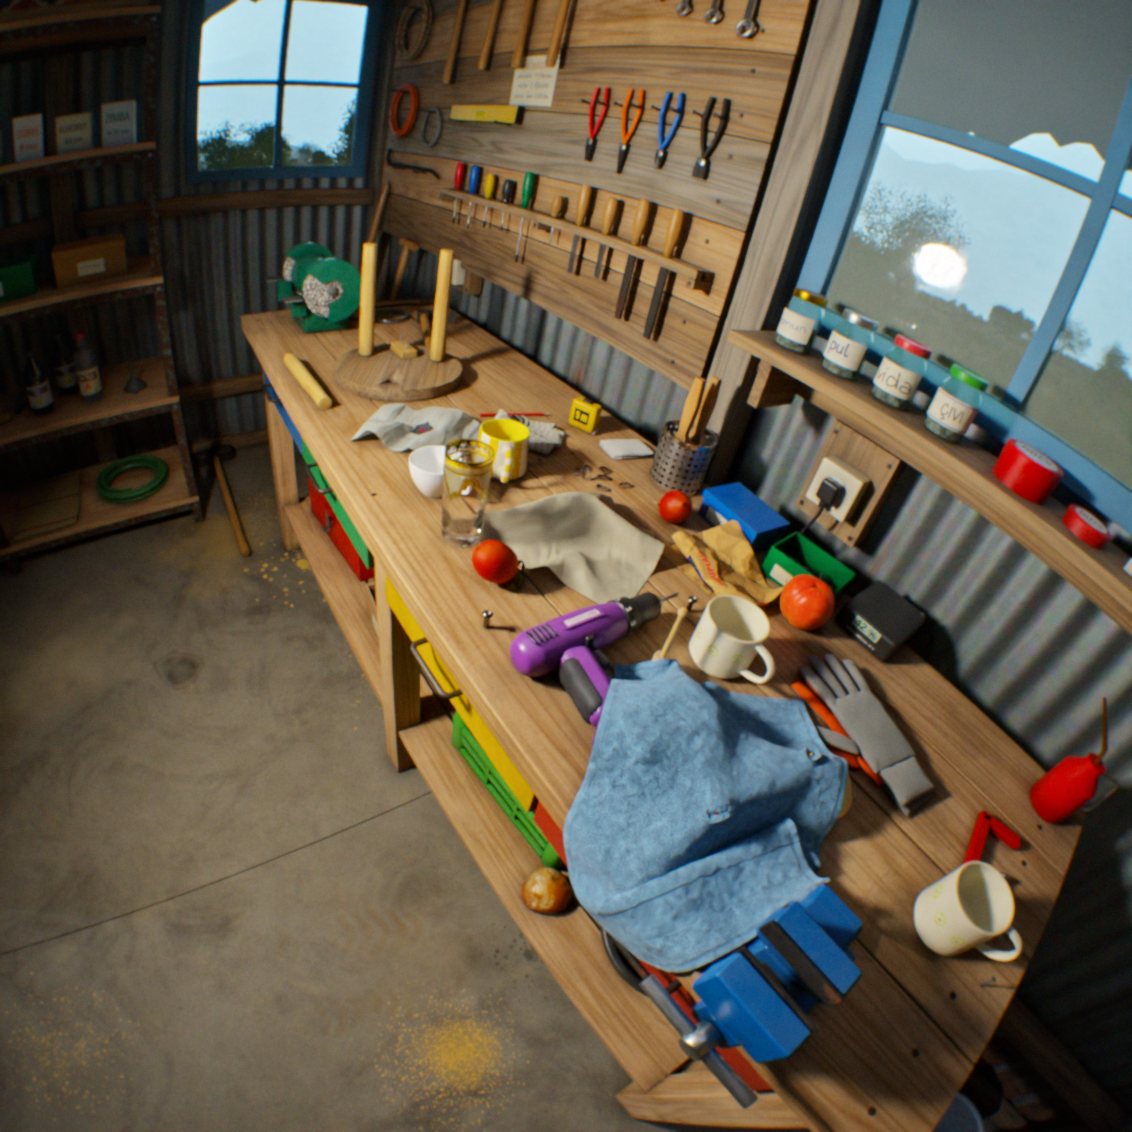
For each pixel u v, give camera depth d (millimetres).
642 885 492
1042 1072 699
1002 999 416
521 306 1649
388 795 1403
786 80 723
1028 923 487
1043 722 763
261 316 1512
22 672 1370
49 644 1475
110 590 1704
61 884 981
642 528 968
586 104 1082
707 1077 671
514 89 1245
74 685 1399
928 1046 383
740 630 769
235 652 1641
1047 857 562
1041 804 612
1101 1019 638
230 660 1614
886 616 831
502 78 1266
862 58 641
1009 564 774
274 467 1812
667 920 471
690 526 1003
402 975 1065
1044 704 753
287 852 1224
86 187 1428
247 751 1404
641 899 483
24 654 1419
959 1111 713
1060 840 583
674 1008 377
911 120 627
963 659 874
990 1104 822
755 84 769
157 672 1516
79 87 1172
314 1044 904
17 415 1482
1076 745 713
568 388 1388
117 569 1783
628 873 503
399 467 986
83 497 1855
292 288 1484
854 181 739
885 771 628
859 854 557
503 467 981
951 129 586
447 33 1384
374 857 1268
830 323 869
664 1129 867
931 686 790
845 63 635
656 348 1172
